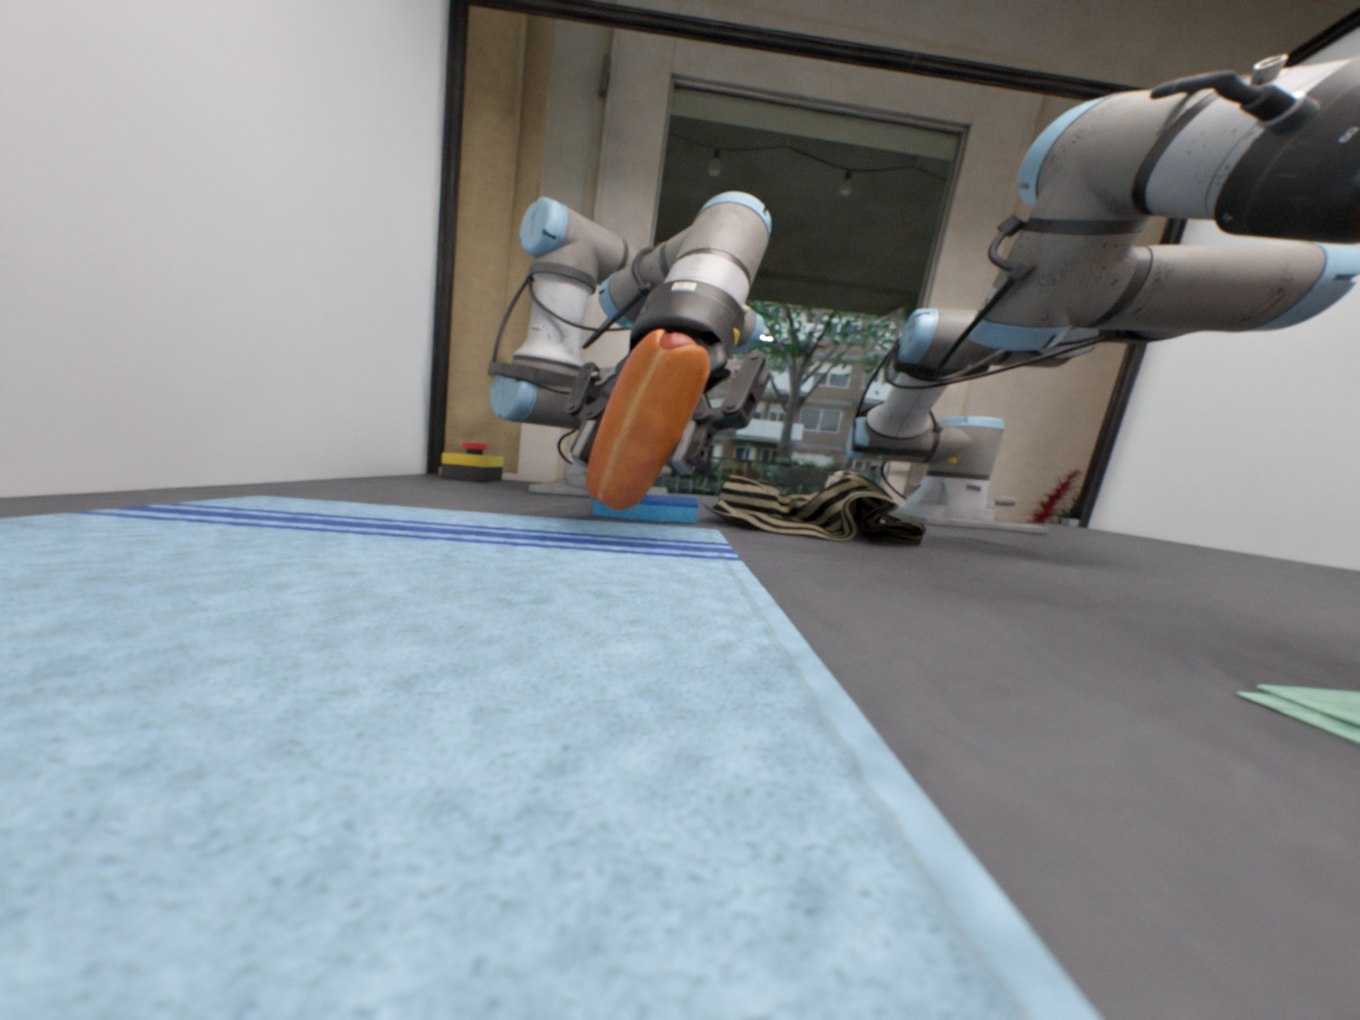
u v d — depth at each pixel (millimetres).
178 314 341
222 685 90
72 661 94
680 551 266
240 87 362
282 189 411
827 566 275
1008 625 187
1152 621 213
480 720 86
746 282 315
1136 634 190
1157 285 266
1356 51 563
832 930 52
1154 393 741
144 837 56
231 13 348
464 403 906
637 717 92
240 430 404
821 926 53
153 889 50
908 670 134
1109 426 788
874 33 989
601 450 253
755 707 100
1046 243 265
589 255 499
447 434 910
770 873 59
